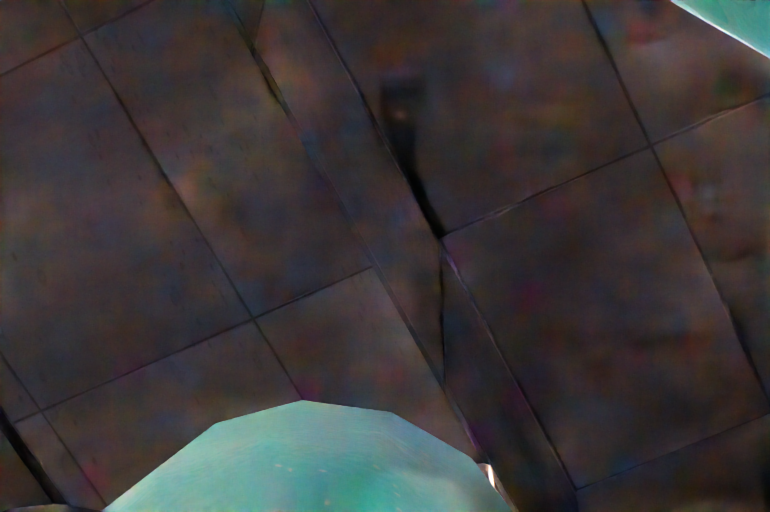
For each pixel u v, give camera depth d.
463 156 1.974
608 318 2.072
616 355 2.096
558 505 2.040
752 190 1.991
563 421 2.142
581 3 1.887
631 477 2.162
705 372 2.107
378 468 0.078
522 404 2.085
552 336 2.085
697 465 2.119
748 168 1.978
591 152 1.970
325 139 1.690
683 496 2.081
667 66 1.920
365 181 1.780
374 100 1.943
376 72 1.927
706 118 1.949
